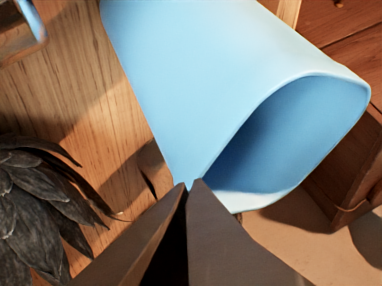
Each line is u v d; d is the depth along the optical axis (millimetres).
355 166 992
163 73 154
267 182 187
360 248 1164
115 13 178
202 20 147
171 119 149
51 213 184
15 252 170
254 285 54
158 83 155
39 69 206
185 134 144
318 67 130
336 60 963
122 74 235
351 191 1019
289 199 1245
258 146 193
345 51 978
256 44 135
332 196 1125
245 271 58
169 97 150
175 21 153
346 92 166
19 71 202
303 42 152
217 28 143
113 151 278
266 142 192
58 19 193
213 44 140
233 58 134
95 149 268
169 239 84
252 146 194
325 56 153
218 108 133
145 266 73
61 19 194
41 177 184
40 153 197
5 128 221
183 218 95
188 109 143
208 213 81
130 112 260
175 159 148
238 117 127
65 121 239
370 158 913
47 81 214
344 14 1048
